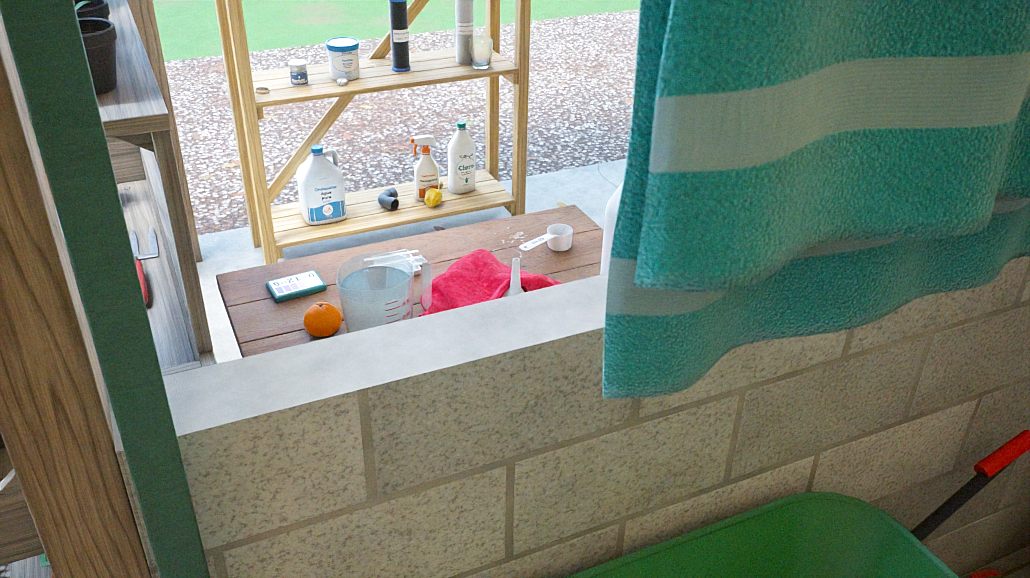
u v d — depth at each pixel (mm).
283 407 1059
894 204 535
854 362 1507
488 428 1218
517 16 3107
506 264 1646
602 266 1495
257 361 1133
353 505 1184
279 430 1070
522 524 1347
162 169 1039
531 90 4895
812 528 1552
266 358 1139
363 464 1154
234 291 1550
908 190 532
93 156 744
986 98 510
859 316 666
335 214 3247
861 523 1531
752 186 462
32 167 819
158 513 949
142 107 993
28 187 825
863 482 1717
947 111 513
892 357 1548
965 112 513
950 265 702
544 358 1197
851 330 1461
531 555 1394
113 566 1077
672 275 484
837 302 653
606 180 3948
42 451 962
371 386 1098
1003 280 1577
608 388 595
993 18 489
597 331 1214
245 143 3167
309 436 1094
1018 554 2195
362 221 3282
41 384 924
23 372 910
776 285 631
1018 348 1716
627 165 505
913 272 683
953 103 511
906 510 1848
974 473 1896
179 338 1413
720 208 464
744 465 1520
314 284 1551
